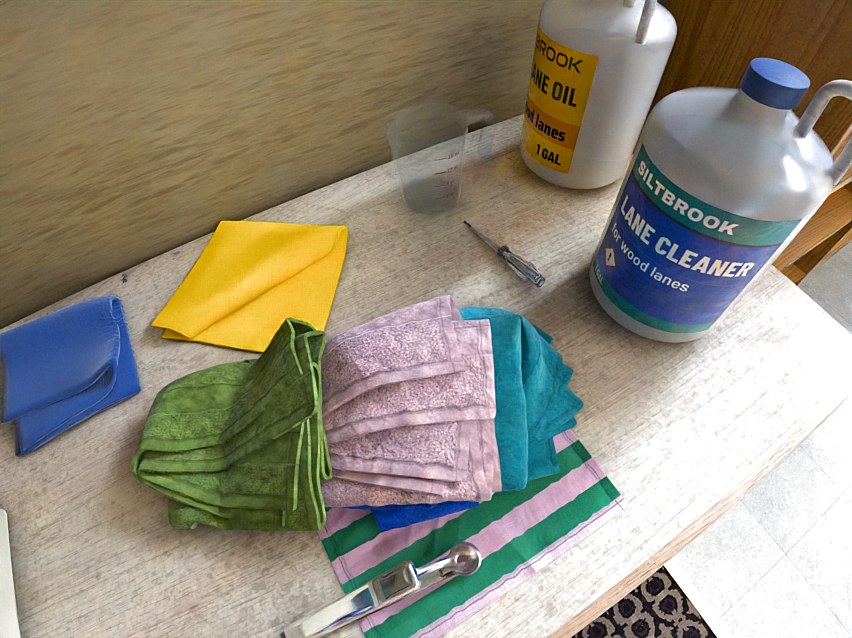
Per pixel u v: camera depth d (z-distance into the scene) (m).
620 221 0.418
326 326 0.505
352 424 0.373
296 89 0.523
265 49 0.469
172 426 0.400
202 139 0.508
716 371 0.460
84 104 0.411
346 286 0.535
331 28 0.488
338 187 0.635
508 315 0.430
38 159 0.422
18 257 0.482
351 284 0.537
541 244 0.564
